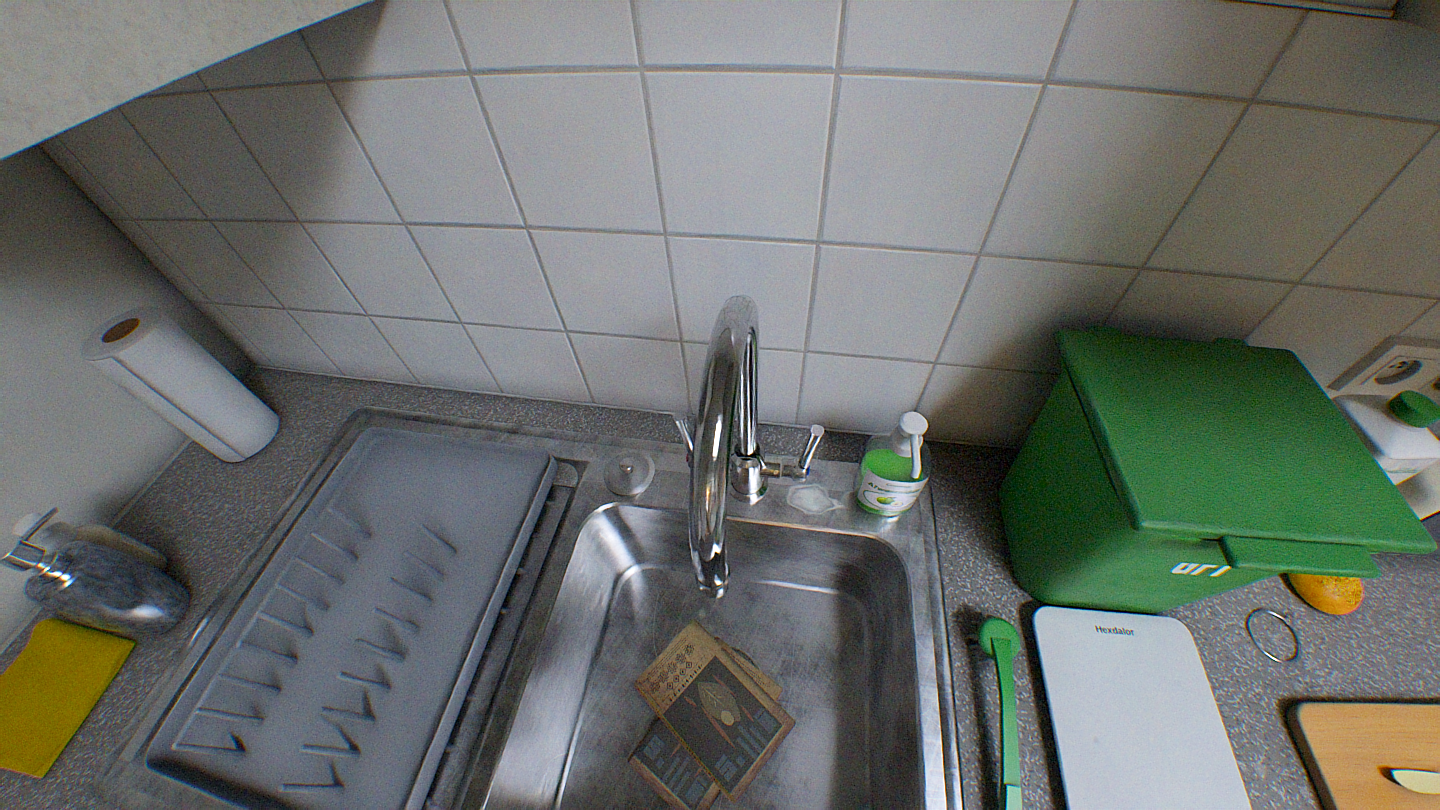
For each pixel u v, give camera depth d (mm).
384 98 410
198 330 706
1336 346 443
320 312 658
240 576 550
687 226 467
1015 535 533
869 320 520
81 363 563
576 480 635
